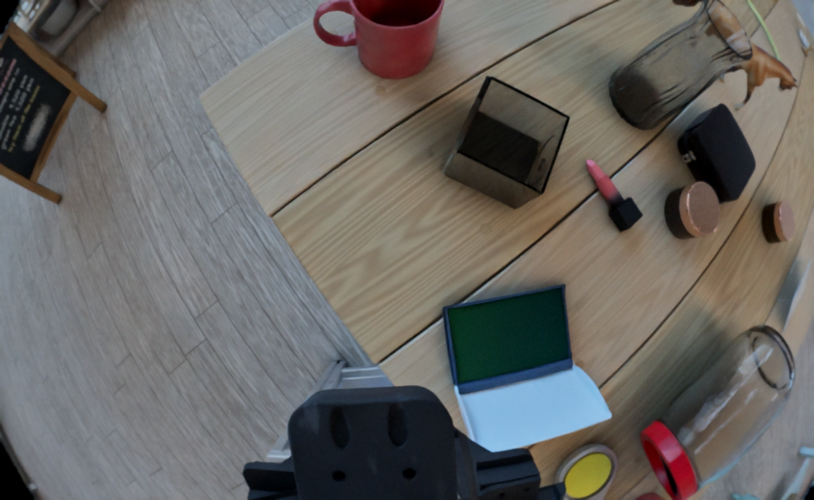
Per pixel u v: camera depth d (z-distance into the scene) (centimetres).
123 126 109.8
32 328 98.3
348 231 38.5
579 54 42.1
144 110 110.9
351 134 39.3
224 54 114.5
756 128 44.2
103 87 110.2
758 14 47.6
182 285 107.3
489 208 39.6
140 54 112.4
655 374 39.4
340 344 109.4
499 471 16.9
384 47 33.7
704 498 111.6
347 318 37.8
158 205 108.8
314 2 118.1
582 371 35.1
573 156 40.8
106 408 100.0
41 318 99.7
